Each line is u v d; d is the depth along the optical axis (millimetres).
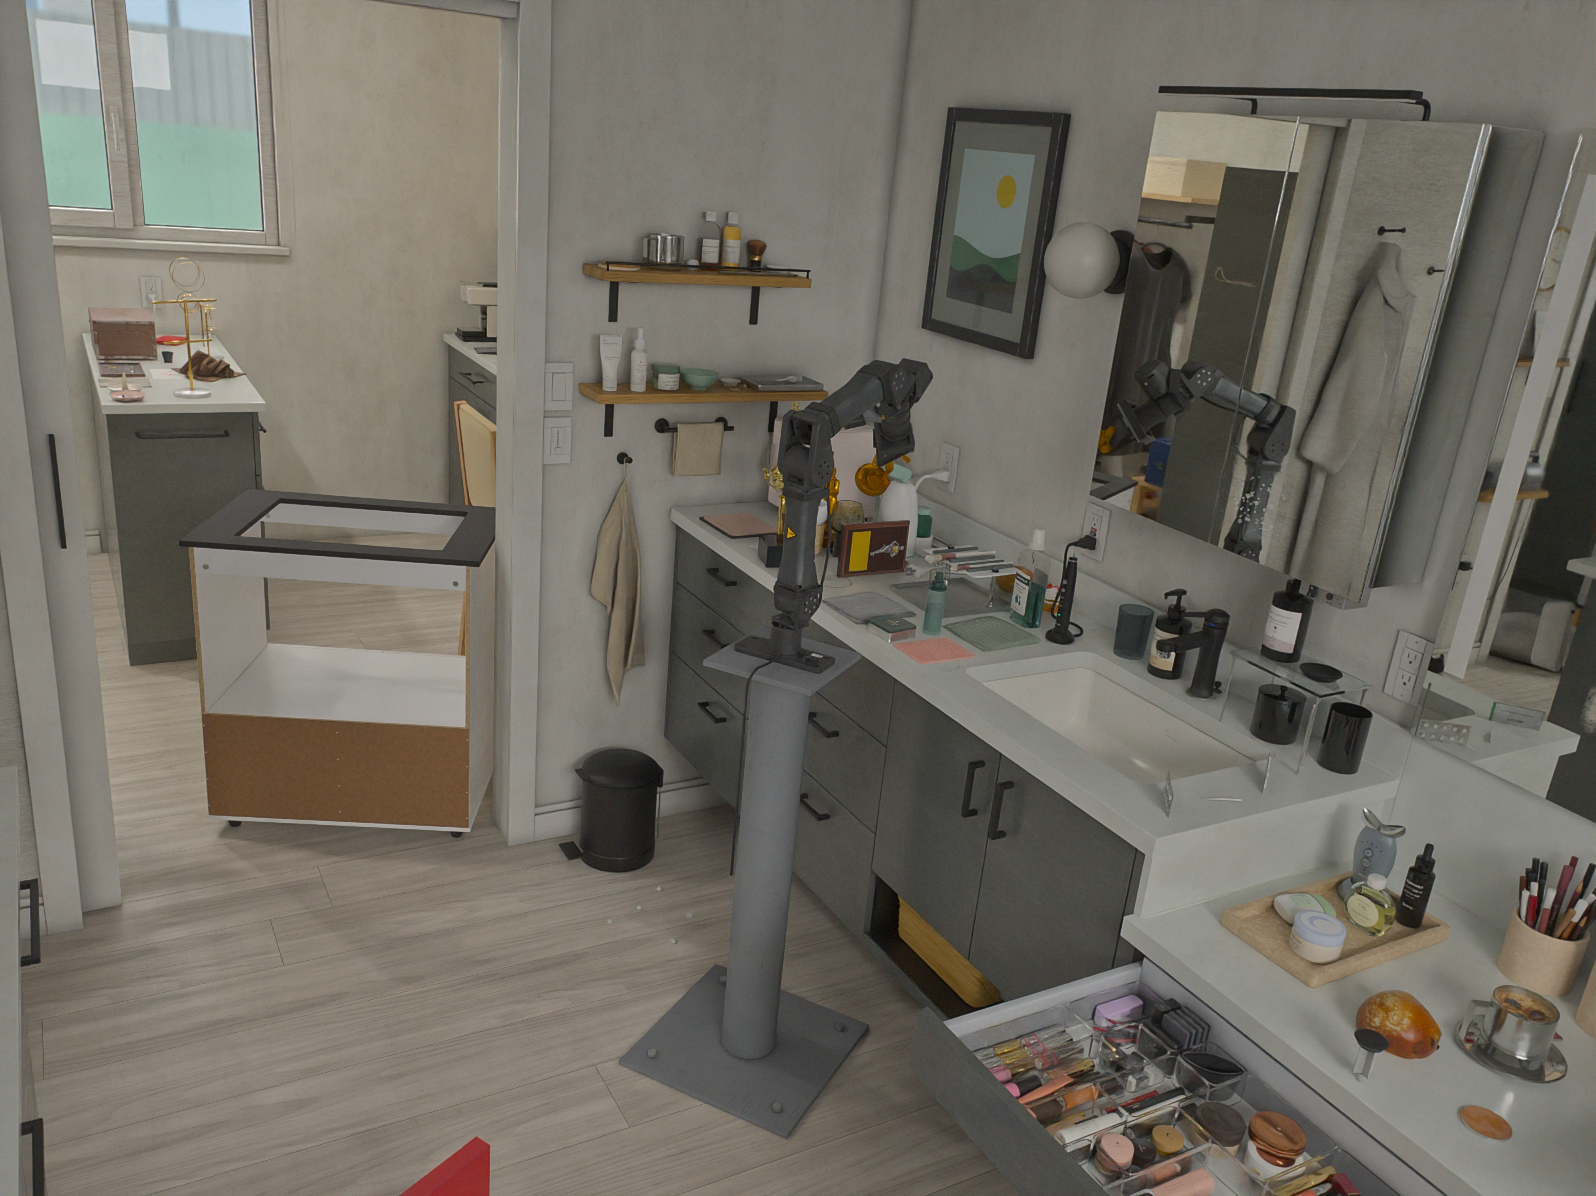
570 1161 2431
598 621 3355
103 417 4169
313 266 5252
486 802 3646
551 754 3422
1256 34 2327
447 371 5661
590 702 3426
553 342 3041
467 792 3357
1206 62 2429
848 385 2395
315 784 3327
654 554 3369
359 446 5585
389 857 3339
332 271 5293
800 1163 2479
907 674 2457
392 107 5197
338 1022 2734
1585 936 1899
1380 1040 1660
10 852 1716
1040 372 2911
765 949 2632
